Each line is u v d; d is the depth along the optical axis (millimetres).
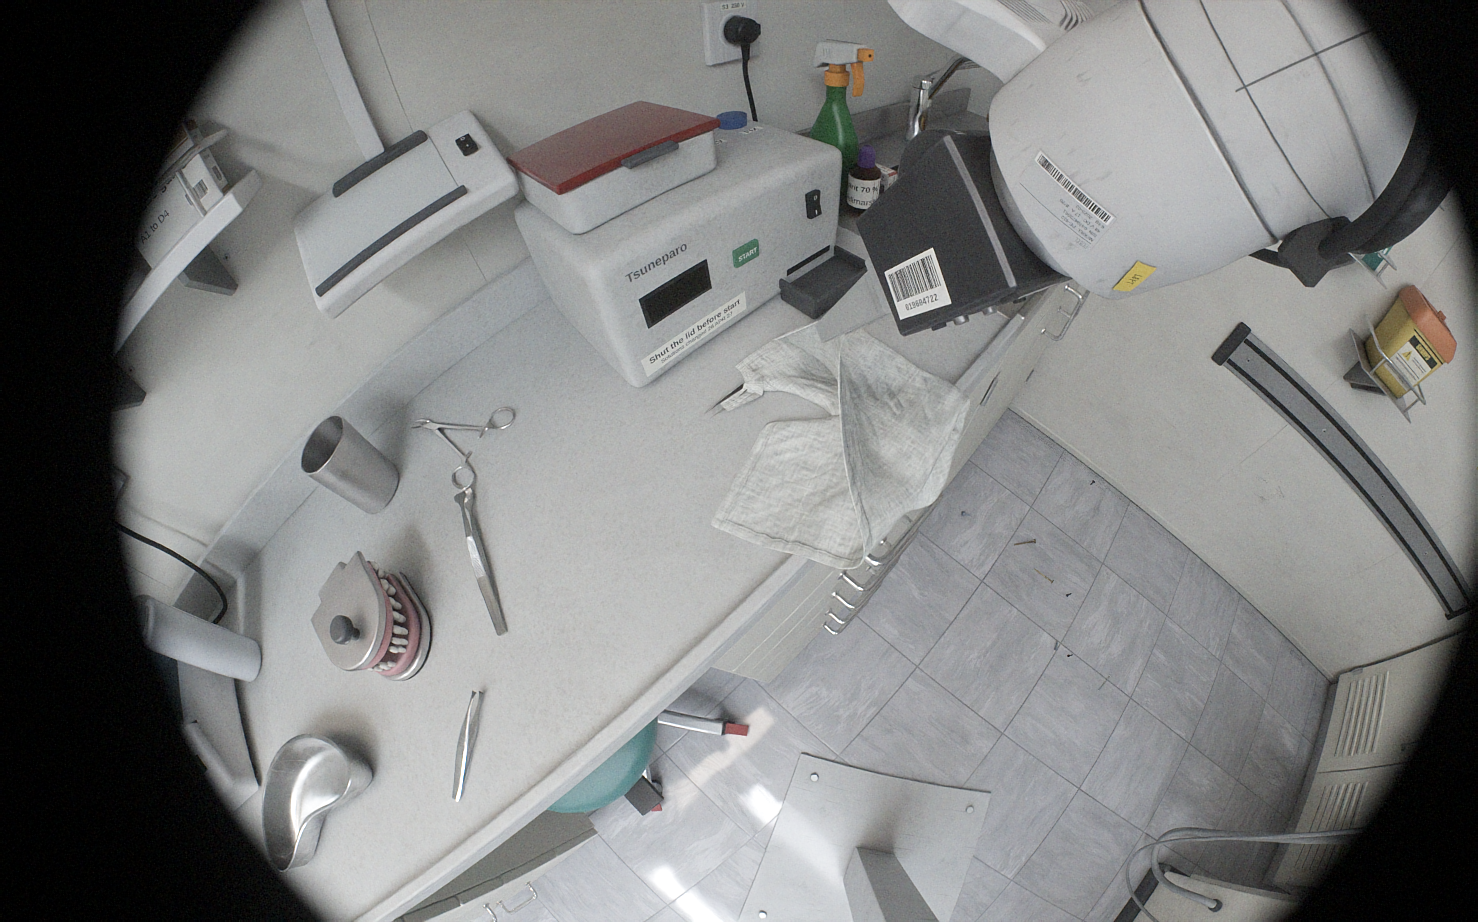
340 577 225
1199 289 772
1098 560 1175
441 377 417
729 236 355
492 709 243
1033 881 676
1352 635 689
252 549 265
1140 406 1083
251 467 256
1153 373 995
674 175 322
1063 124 75
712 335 421
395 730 217
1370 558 597
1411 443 428
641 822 790
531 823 548
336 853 133
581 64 343
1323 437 642
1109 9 60
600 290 294
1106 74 62
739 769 887
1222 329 773
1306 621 852
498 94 302
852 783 862
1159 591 1103
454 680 251
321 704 209
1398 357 360
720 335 445
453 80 259
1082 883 646
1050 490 1312
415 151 255
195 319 155
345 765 185
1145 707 911
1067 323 713
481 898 315
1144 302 907
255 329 218
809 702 987
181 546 179
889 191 140
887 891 534
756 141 392
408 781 196
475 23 235
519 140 352
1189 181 60
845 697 994
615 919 621
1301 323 597
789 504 343
